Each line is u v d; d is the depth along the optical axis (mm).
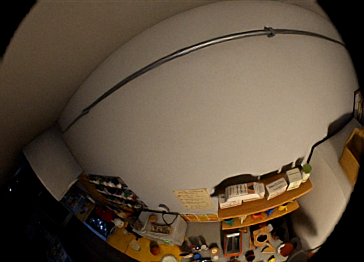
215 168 619
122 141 689
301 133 393
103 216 1250
